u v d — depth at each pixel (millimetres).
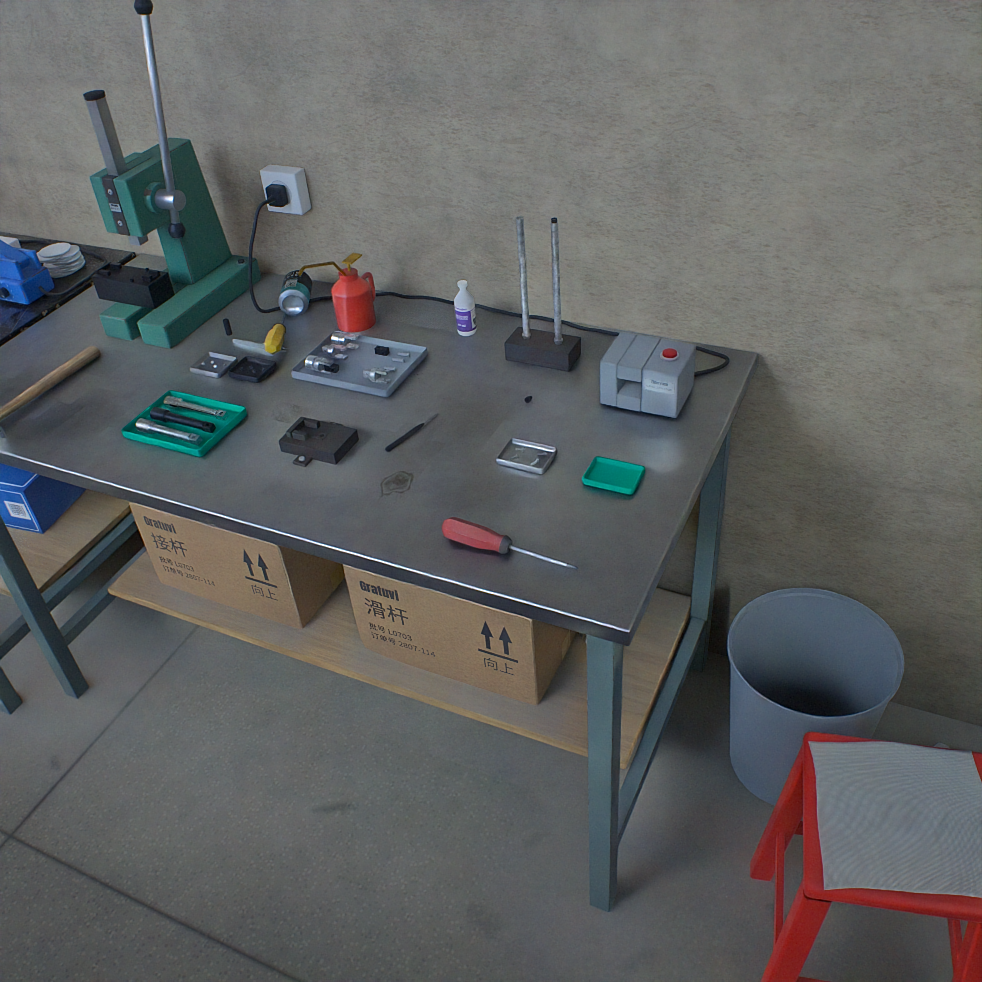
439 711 2123
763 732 1744
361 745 2067
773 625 1905
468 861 1840
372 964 1696
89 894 1835
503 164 1671
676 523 1350
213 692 2209
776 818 1606
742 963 1650
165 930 1769
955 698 1965
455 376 1685
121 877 1859
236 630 2096
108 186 1709
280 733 2106
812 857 1309
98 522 2419
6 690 2167
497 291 1841
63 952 1746
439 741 2061
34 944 1761
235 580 2074
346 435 1533
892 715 2024
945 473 1665
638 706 1864
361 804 1954
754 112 1437
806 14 1324
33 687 2255
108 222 1766
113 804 1991
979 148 1331
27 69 2004
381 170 1785
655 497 1396
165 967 1714
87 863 1887
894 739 1978
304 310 1887
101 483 1528
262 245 2025
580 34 1476
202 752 2080
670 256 1642
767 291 1604
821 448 1744
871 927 1679
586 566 1297
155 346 1847
